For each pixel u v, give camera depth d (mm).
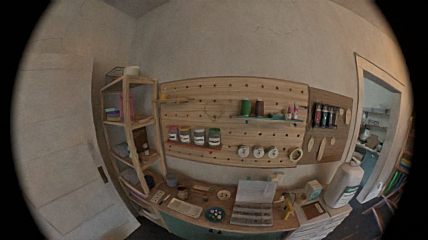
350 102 397
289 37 495
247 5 499
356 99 370
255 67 634
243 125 701
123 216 649
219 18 594
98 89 628
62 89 228
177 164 963
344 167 334
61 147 241
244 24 565
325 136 544
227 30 611
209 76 727
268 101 627
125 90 497
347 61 333
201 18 625
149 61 828
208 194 752
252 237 481
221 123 736
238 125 709
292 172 697
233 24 585
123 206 693
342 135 476
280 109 614
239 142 730
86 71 382
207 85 707
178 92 770
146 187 662
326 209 338
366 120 858
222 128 741
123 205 698
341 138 483
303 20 396
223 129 741
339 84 430
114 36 595
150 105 912
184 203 636
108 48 593
